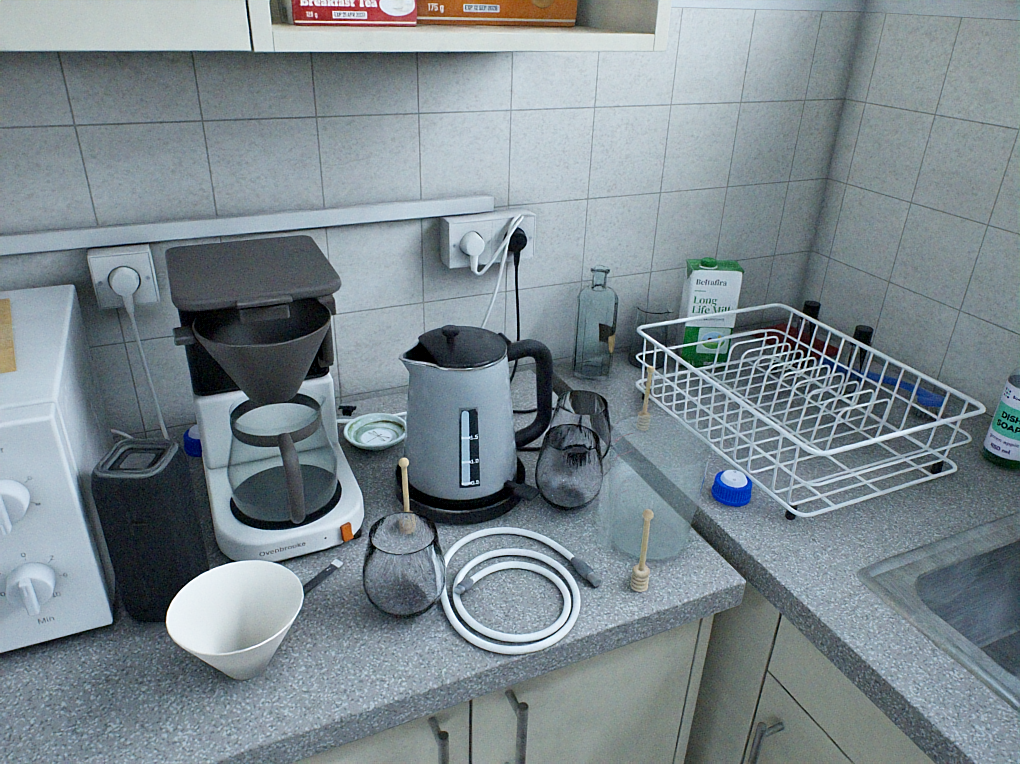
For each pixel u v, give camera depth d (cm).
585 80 120.5
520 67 115.2
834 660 84.1
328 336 96.3
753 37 129.9
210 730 70.1
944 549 96.1
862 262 146.7
